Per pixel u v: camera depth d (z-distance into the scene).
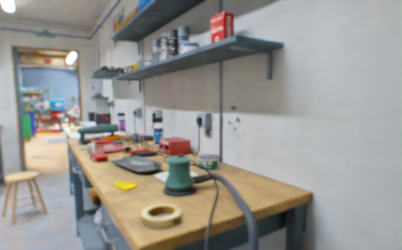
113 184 1.021
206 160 1.206
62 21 4.020
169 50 1.552
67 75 16.636
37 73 15.758
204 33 1.476
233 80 1.281
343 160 0.831
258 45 0.957
